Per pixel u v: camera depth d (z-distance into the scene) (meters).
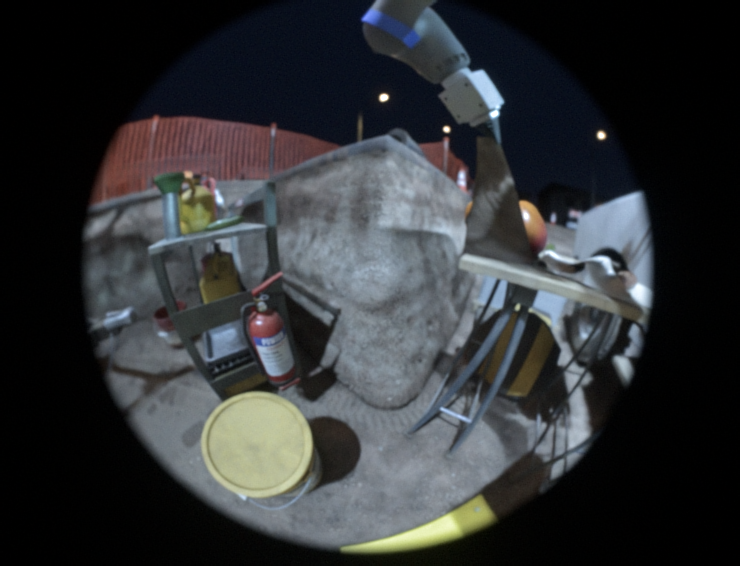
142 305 0.882
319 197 1.301
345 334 0.932
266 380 0.762
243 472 0.161
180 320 0.358
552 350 0.493
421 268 1.180
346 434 0.554
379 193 0.941
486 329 0.769
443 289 1.342
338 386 0.812
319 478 0.326
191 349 0.390
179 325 0.355
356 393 0.761
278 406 0.369
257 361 0.509
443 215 1.689
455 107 0.225
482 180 0.275
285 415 0.347
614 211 0.413
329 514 0.205
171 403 0.397
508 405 0.582
